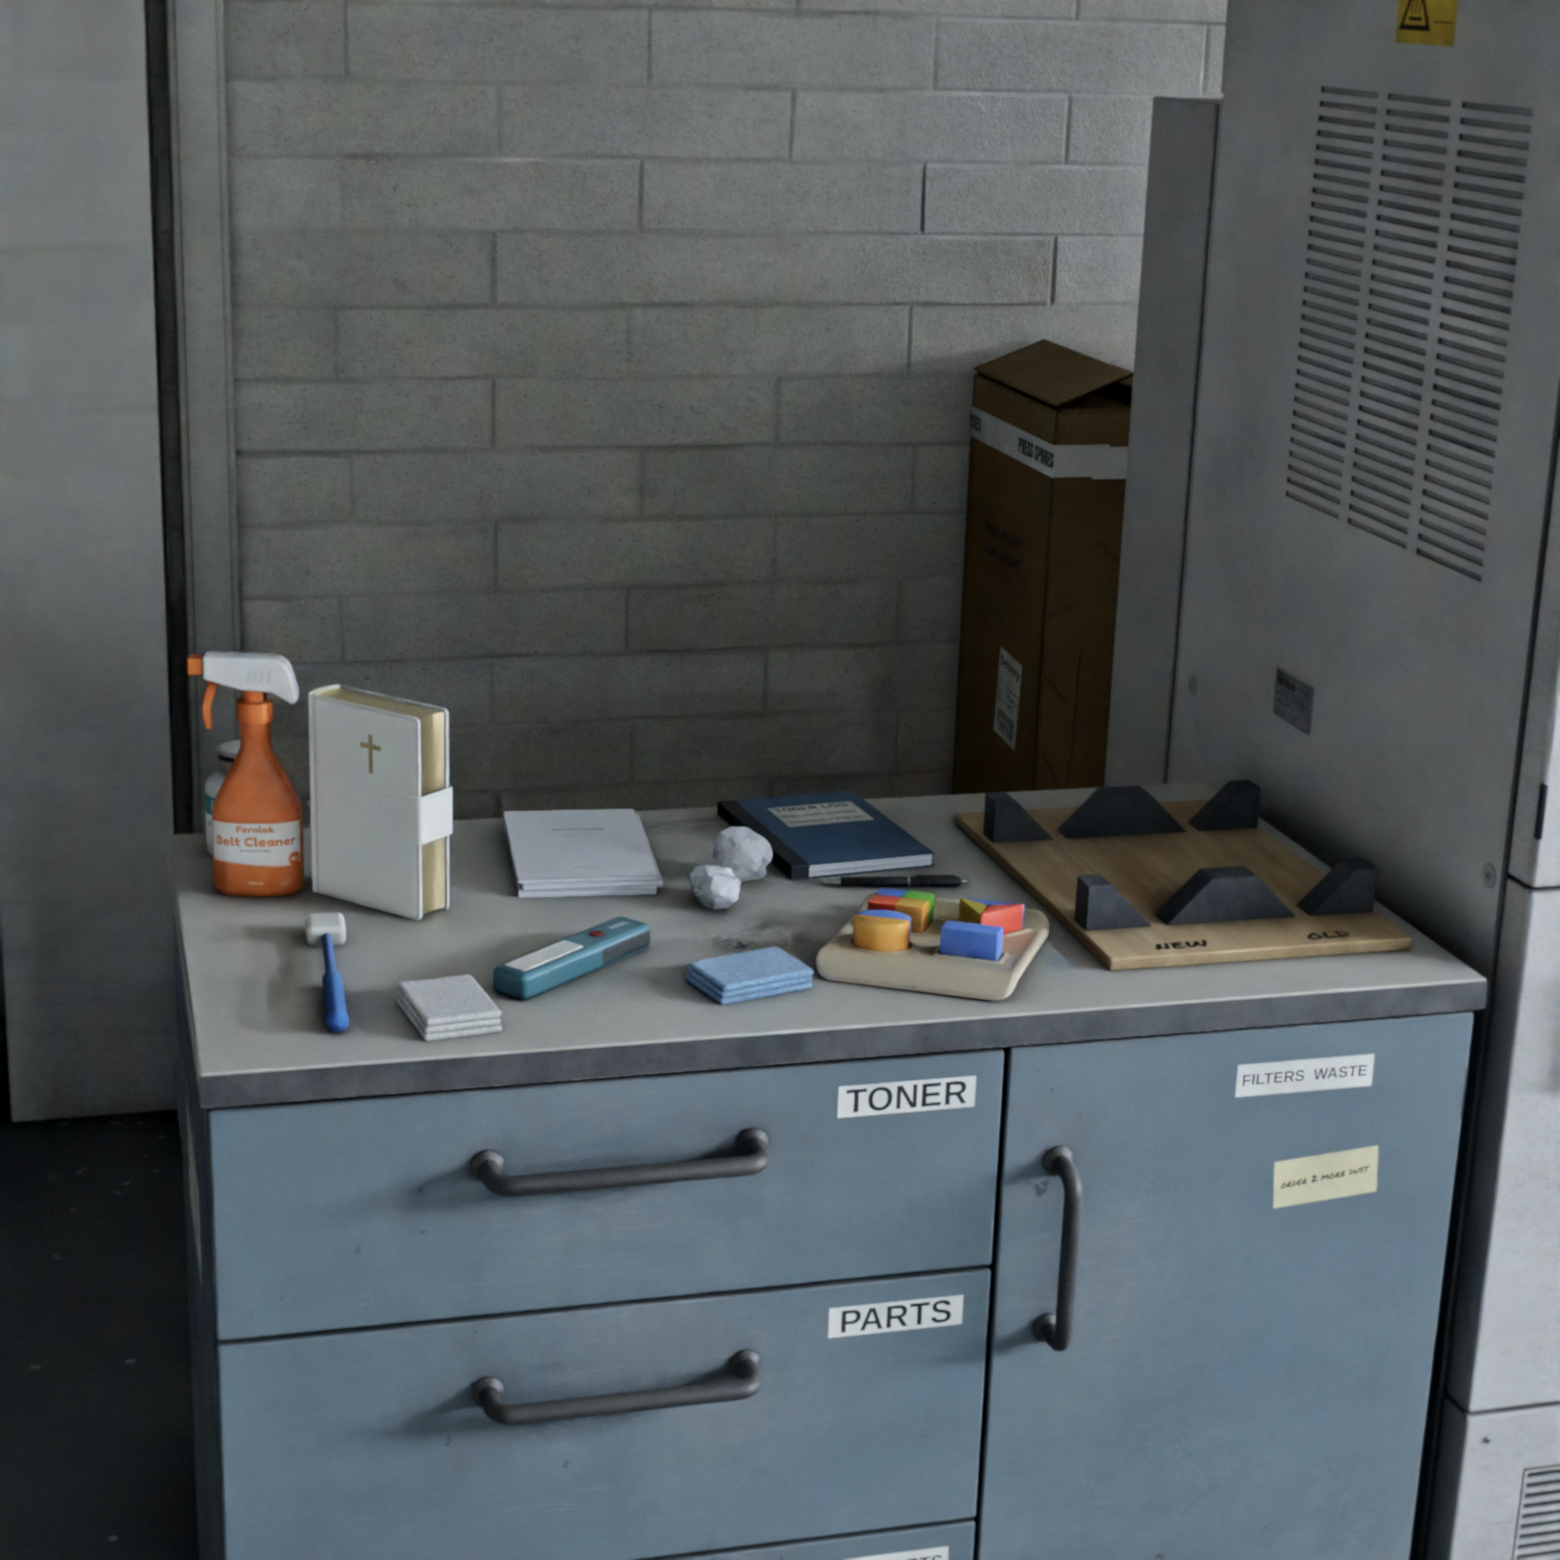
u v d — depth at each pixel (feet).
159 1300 11.356
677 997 7.210
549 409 13.206
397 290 12.840
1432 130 7.842
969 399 13.766
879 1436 7.472
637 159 12.965
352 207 12.670
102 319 12.027
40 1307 11.262
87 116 11.755
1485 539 7.642
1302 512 8.772
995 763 13.633
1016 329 13.722
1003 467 13.305
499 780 13.707
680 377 13.341
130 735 12.618
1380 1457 7.963
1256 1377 7.755
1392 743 8.243
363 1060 6.729
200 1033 6.864
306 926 7.508
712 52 12.899
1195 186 9.475
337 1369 6.968
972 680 13.926
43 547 12.255
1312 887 8.139
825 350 13.489
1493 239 7.537
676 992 7.245
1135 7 13.385
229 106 12.386
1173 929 7.738
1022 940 7.608
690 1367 7.245
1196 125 9.442
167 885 12.881
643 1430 7.265
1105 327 13.846
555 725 13.699
